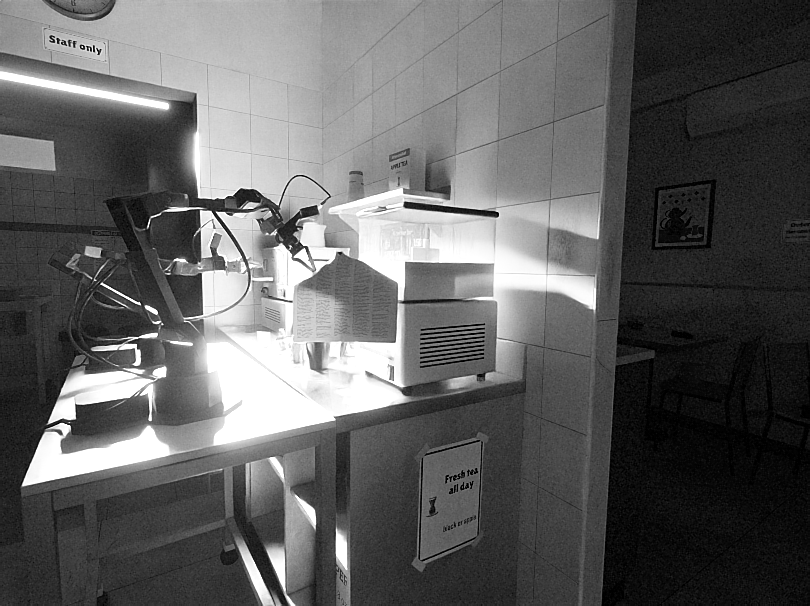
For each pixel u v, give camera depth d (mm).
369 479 948
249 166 2208
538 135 1140
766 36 2738
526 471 1221
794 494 2292
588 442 1048
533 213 1164
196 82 2045
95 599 1264
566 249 1079
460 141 1408
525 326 1203
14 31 1687
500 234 1271
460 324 1128
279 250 1881
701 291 3110
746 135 2847
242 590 1570
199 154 2077
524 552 1239
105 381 1088
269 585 1597
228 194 2164
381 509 972
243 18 2133
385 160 1827
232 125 2147
